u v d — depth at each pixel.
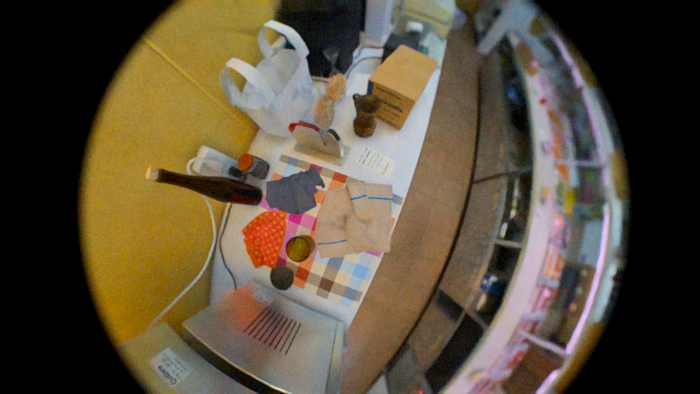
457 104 1.421
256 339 0.235
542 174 0.556
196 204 0.329
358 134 0.469
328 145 0.403
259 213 0.465
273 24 0.179
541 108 0.581
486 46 1.316
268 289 0.439
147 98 0.100
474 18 1.523
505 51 0.819
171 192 0.235
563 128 0.659
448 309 1.090
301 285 0.456
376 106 0.364
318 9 0.206
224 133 0.340
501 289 0.730
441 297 1.211
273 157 0.474
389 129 0.478
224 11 0.114
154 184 0.182
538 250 0.537
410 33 0.385
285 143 0.476
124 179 0.110
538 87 0.594
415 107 0.482
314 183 0.451
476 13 1.344
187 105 0.190
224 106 0.291
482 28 1.300
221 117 0.302
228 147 0.380
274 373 0.177
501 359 0.580
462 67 1.456
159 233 0.217
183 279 0.311
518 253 0.746
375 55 0.495
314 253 0.461
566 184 0.634
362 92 0.484
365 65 0.491
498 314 0.543
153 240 0.200
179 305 0.288
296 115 0.413
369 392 1.143
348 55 0.420
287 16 0.226
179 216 0.276
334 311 0.453
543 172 0.557
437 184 1.378
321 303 0.455
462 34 1.511
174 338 0.118
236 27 0.167
